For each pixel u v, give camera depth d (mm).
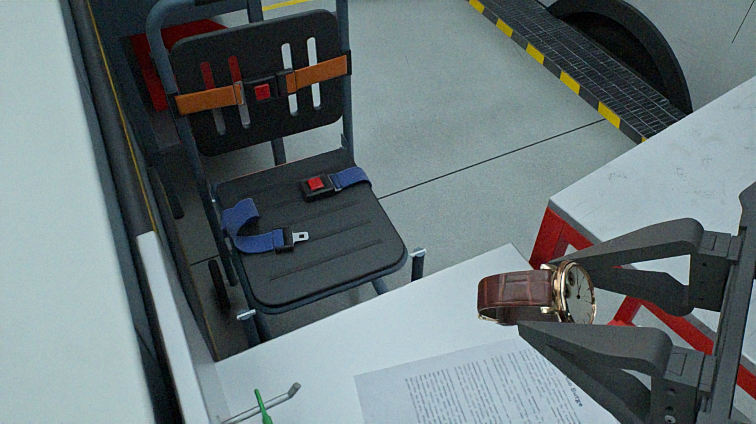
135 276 598
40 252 381
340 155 1359
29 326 343
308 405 571
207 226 1860
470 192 1965
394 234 1196
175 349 374
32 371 324
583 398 575
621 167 747
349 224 1213
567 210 696
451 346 615
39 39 556
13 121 472
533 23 2721
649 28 2277
